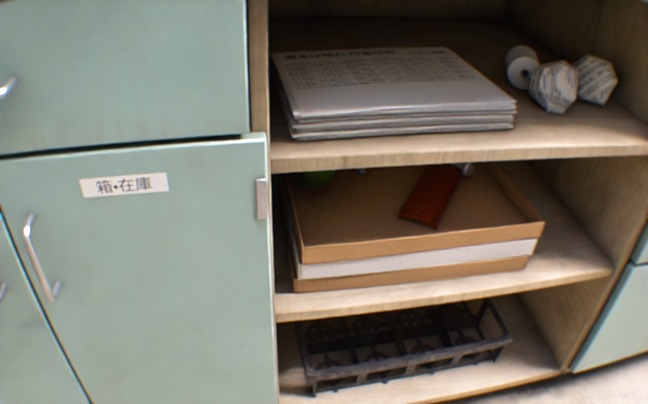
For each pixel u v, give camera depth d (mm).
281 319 674
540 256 774
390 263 687
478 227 729
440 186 794
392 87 597
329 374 825
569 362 905
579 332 855
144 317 598
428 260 697
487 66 786
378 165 550
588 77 666
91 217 498
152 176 483
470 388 888
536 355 948
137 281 561
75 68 404
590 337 848
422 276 715
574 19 794
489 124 586
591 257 774
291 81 601
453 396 883
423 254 688
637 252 719
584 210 832
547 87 638
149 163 474
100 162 463
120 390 683
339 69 638
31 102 412
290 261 716
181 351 647
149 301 583
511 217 752
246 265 574
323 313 681
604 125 638
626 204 717
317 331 990
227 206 520
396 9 988
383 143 559
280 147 544
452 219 743
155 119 448
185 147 471
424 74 638
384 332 951
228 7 400
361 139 565
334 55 681
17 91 403
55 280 540
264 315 629
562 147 579
